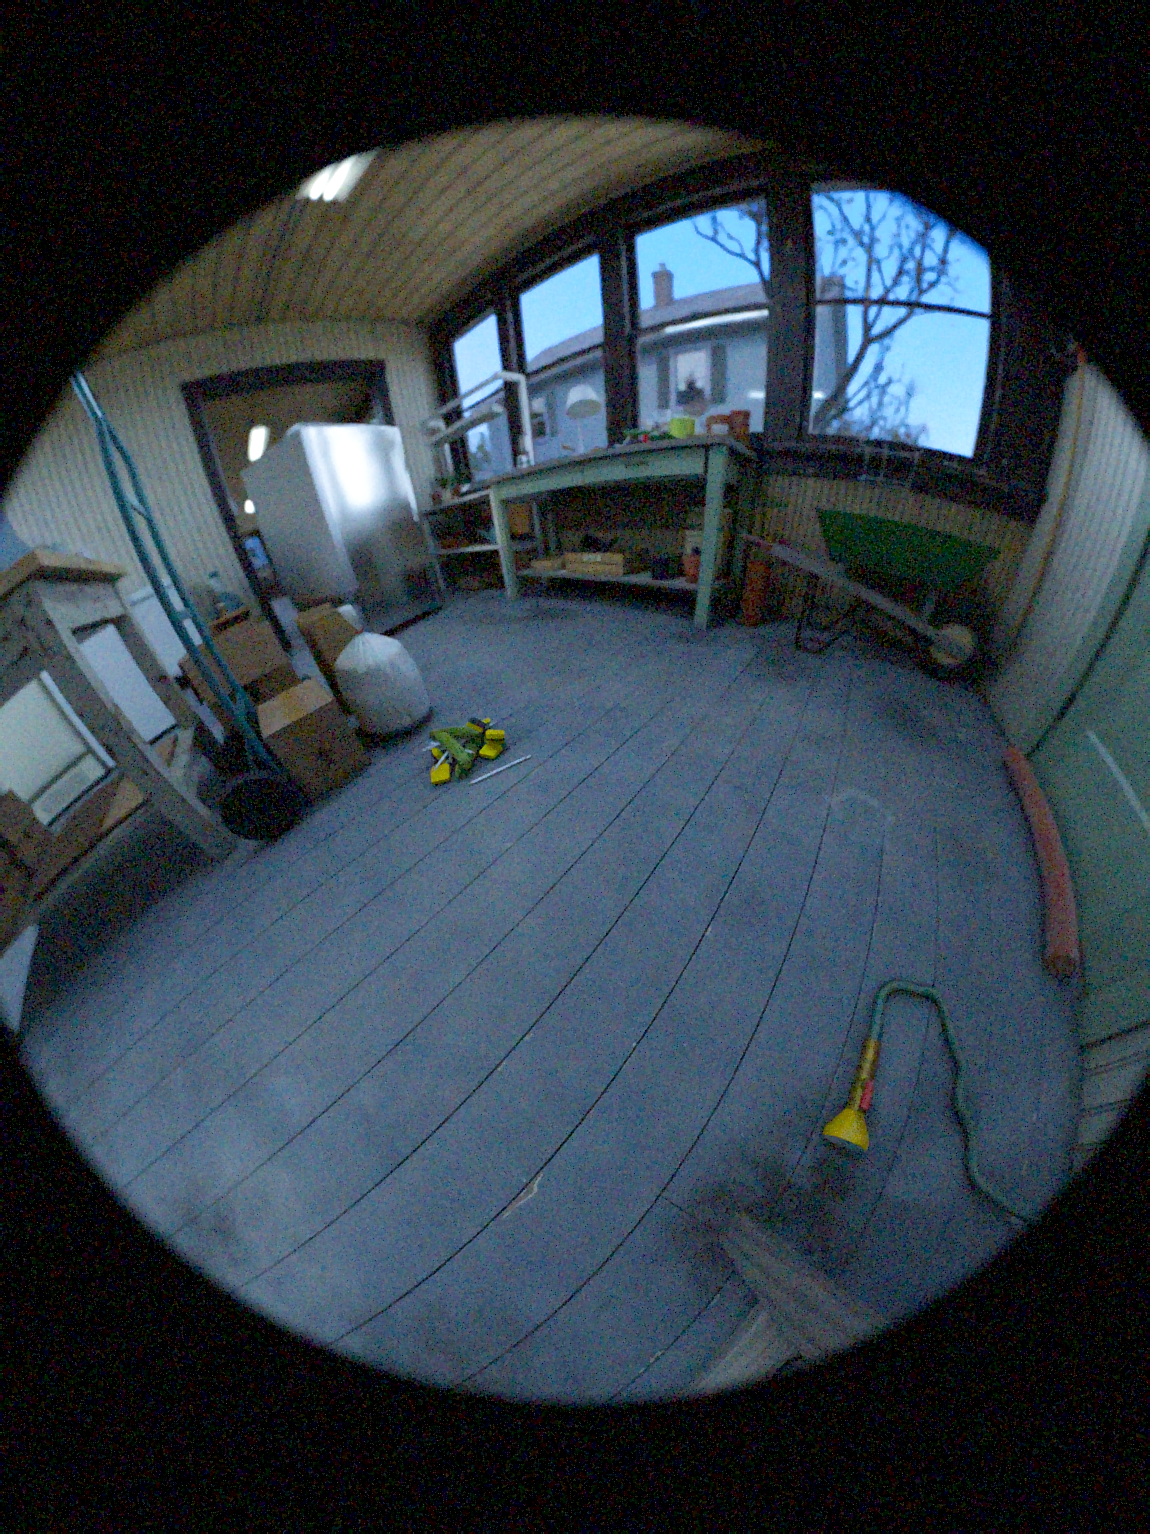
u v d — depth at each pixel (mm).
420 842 667
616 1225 208
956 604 1065
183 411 835
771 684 1084
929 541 747
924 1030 305
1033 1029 227
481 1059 366
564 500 2154
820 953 432
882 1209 151
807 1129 259
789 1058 331
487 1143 284
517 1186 245
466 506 2774
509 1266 167
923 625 982
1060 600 523
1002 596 889
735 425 1065
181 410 820
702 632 1513
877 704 955
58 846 356
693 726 918
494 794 766
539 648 1477
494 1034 393
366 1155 253
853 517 869
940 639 968
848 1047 322
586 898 552
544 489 1611
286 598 7640
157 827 727
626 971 454
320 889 578
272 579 8443
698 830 643
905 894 473
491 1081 345
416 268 935
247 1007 380
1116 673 303
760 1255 122
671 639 1457
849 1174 201
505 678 1255
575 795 745
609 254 848
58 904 420
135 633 567
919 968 373
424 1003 424
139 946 414
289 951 472
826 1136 237
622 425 1576
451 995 434
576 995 432
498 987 444
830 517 923
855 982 387
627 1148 278
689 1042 370
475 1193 235
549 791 761
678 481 1302
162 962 403
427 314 1484
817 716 919
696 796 714
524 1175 256
